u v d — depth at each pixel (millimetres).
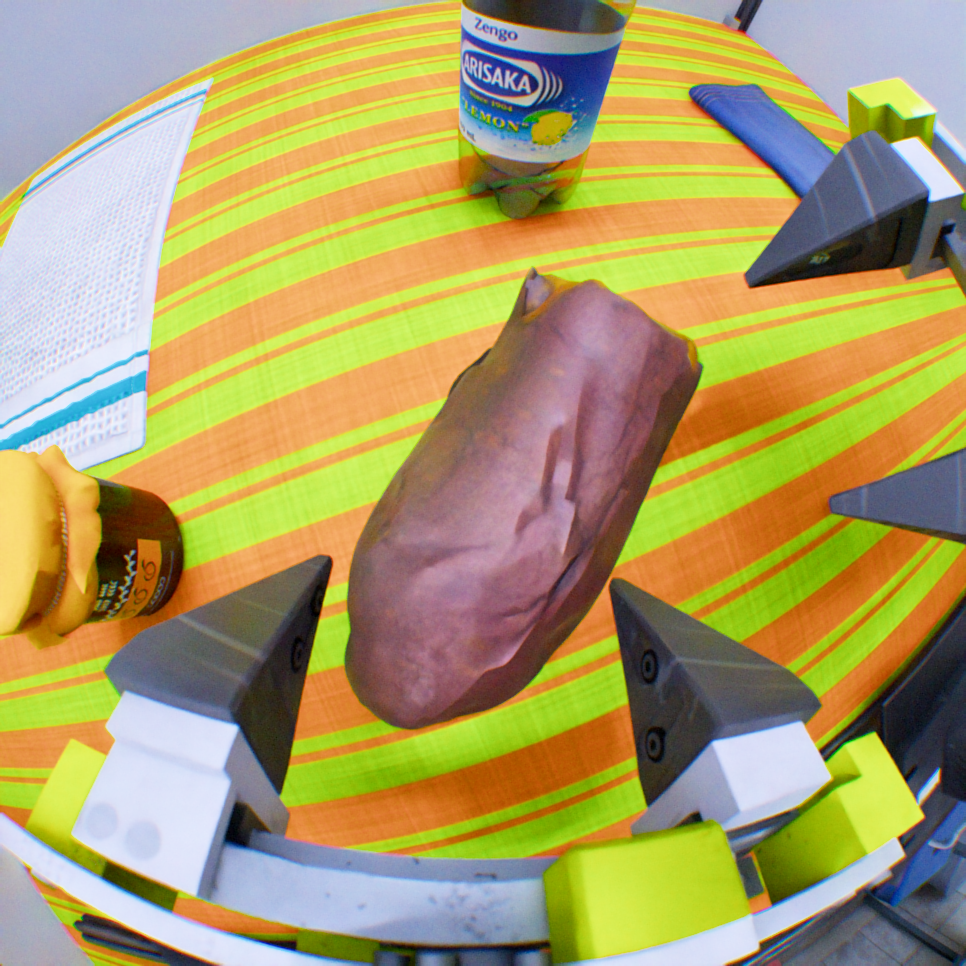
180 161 218
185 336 196
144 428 185
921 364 226
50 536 91
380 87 239
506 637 92
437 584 91
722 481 197
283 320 199
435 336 201
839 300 226
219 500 183
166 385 191
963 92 117
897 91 50
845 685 181
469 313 204
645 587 186
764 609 187
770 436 203
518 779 168
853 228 68
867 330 225
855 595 191
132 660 51
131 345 191
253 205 213
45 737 147
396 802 163
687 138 245
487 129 156
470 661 89
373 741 168
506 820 164
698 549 190
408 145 225
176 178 215
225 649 62
